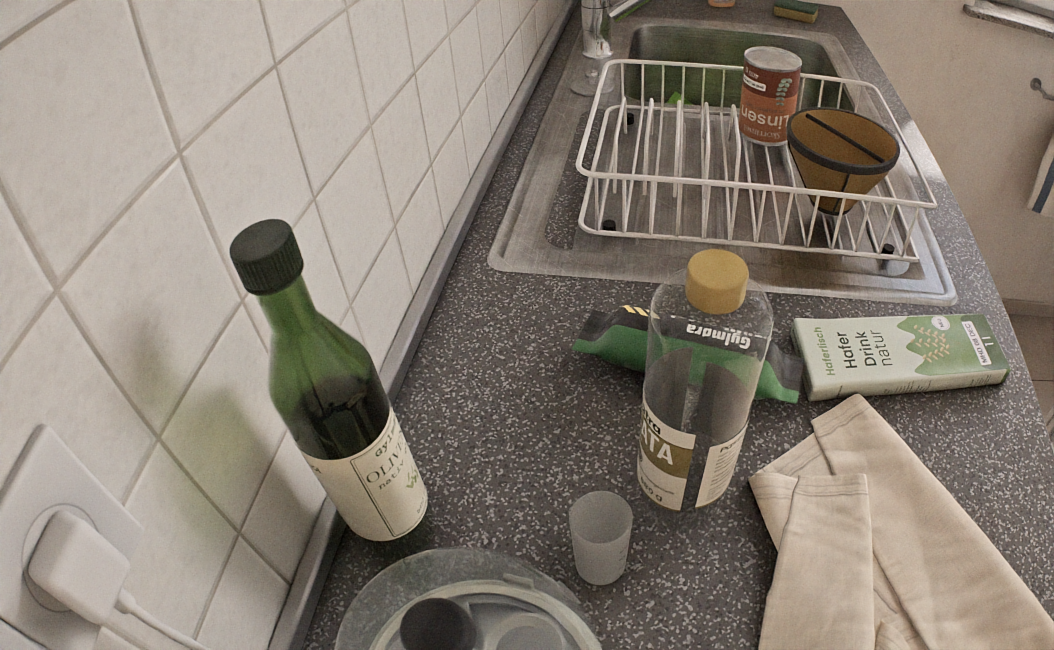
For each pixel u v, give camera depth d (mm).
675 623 386
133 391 254
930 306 583
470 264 669
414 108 568
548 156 812
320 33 391
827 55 1062
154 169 259
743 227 696
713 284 303
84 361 222
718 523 440
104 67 214
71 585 171
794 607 373
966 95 1342
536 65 986
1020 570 365
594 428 512
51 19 177
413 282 608
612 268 646
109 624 219
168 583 269
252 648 341
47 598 176
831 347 529
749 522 438
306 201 406
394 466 369
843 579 379
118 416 243
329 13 398
